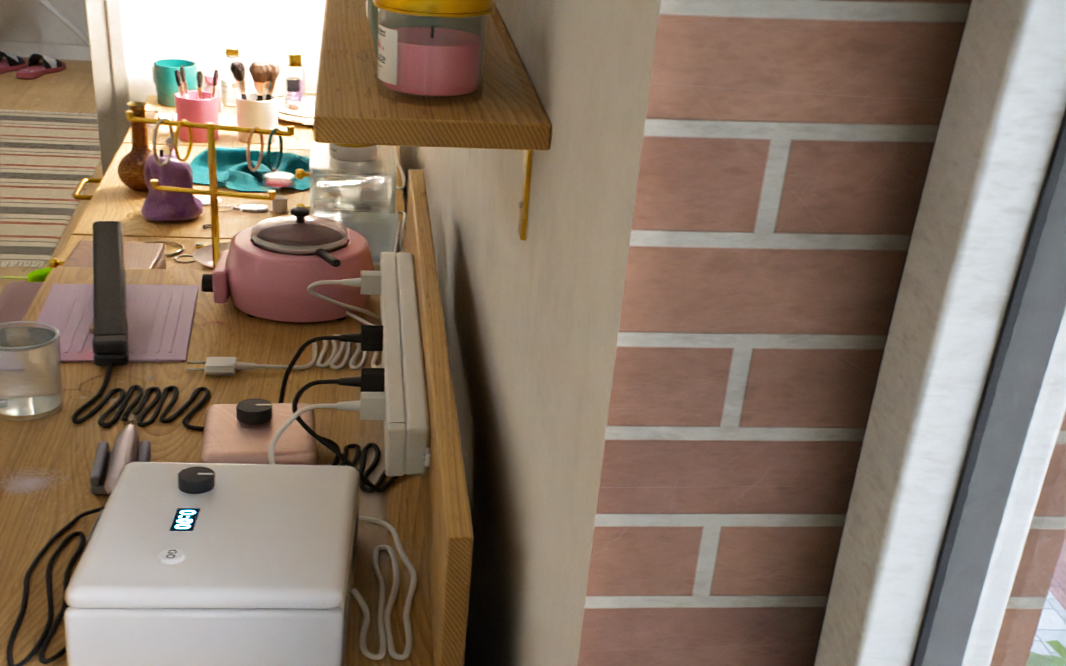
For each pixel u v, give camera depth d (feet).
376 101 3.210
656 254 2.251
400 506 4.407
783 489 2.510
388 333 4.667
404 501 4.436
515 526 3.676
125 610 3.481
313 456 4.377
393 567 4.066
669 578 2.585
